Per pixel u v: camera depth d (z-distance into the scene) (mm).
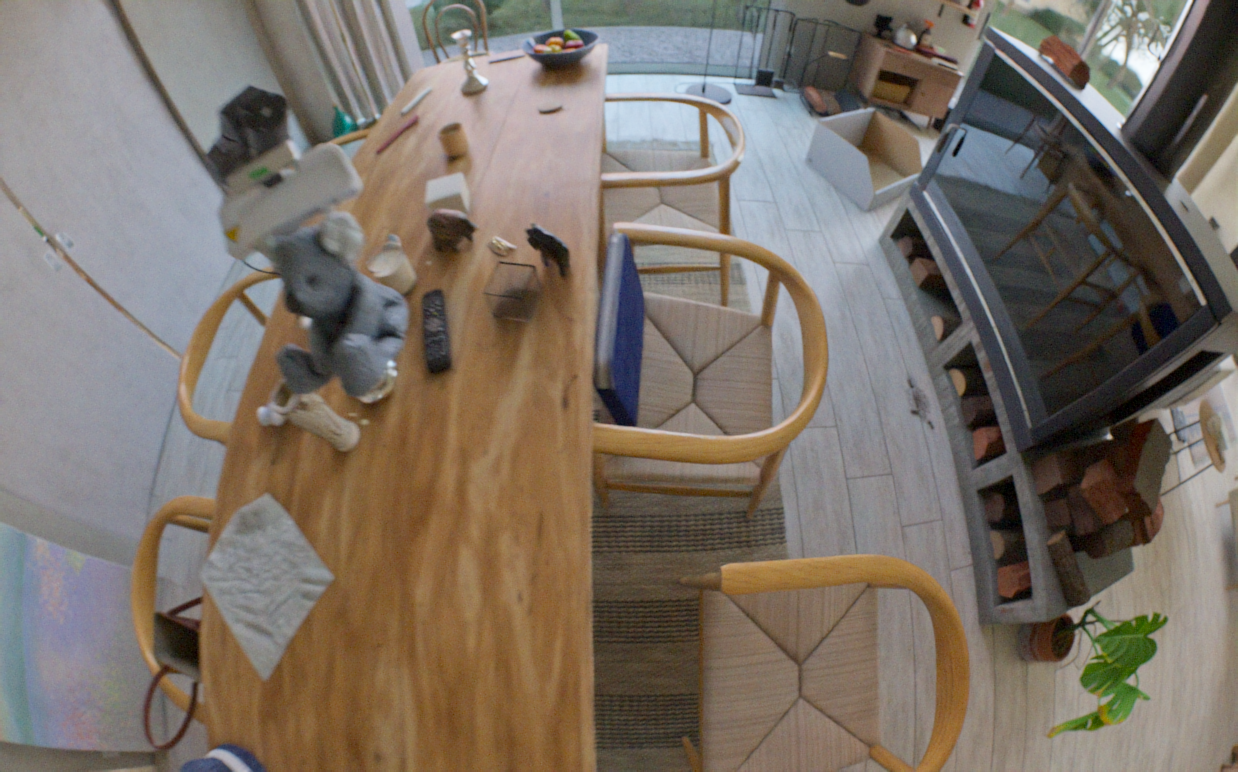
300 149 2332
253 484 650
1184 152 402
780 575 663
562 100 1201
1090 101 648
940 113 2414
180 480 1363
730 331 1177
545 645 561
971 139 1140
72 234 729
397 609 573
